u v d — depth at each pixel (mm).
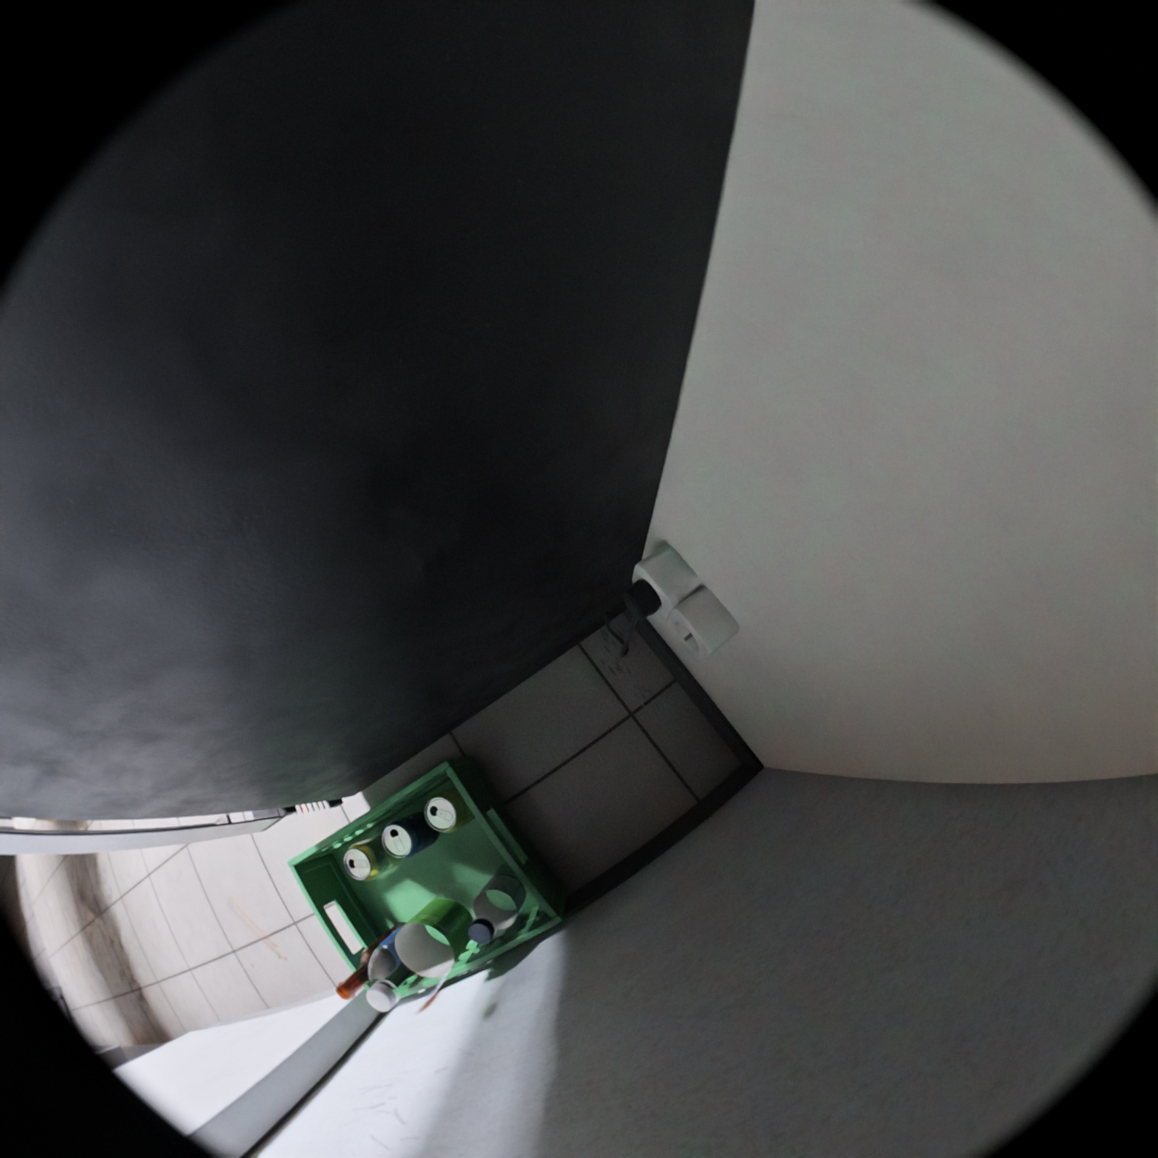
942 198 53
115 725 103
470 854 553
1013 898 85
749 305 159
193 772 186
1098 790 78
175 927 372
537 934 416
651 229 123
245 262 52
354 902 483
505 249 102
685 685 651
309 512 139
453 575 258
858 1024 90
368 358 107
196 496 91
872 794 278
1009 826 123
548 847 574
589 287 137
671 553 412
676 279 156
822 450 182
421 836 488
